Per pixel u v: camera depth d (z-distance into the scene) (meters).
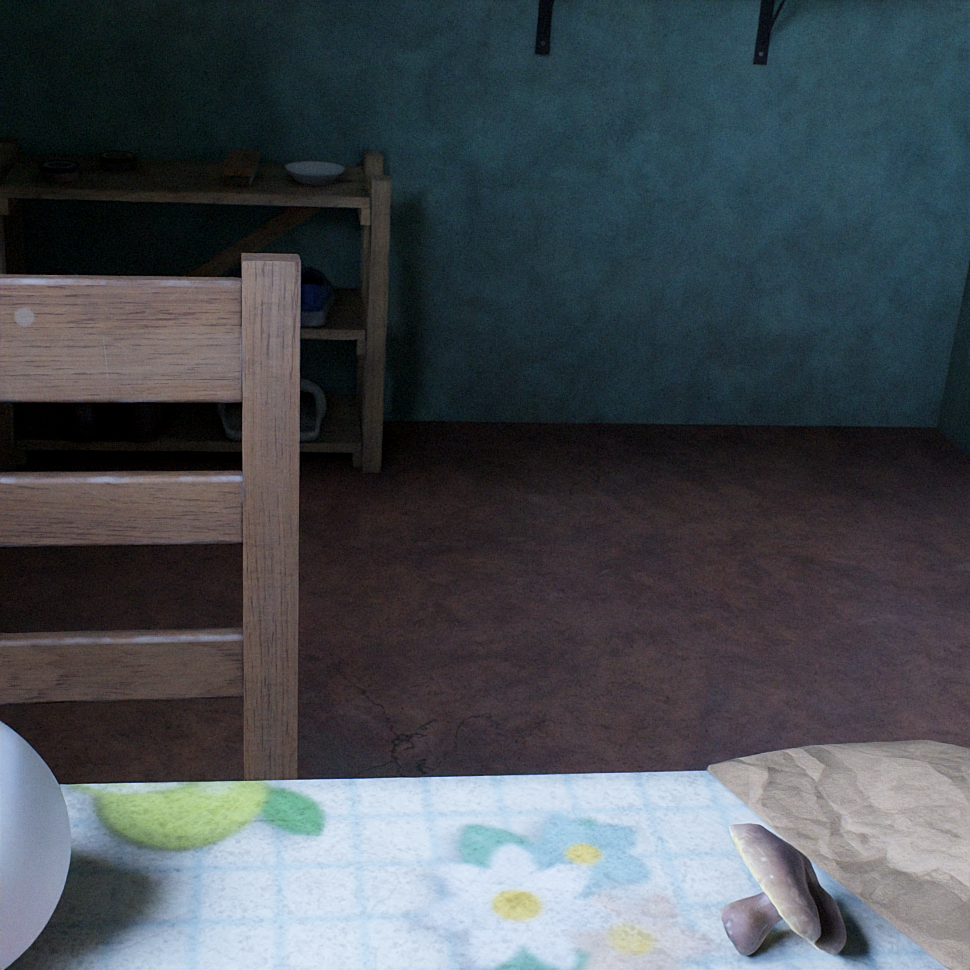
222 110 2.758
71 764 1.904
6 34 2.655
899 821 0.600
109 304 0.874
